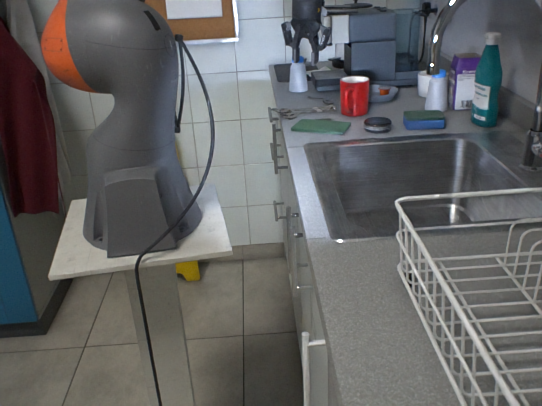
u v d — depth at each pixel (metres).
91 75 0.971
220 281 2.493
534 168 1.143
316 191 1.125
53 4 2.139
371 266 0.863
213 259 2.641
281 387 1.888
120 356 2.076
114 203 1.003
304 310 1.513
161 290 1.193
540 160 1.138
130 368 2.014
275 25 2.207
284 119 1.576
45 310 2.227
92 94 2.290
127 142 1.014
